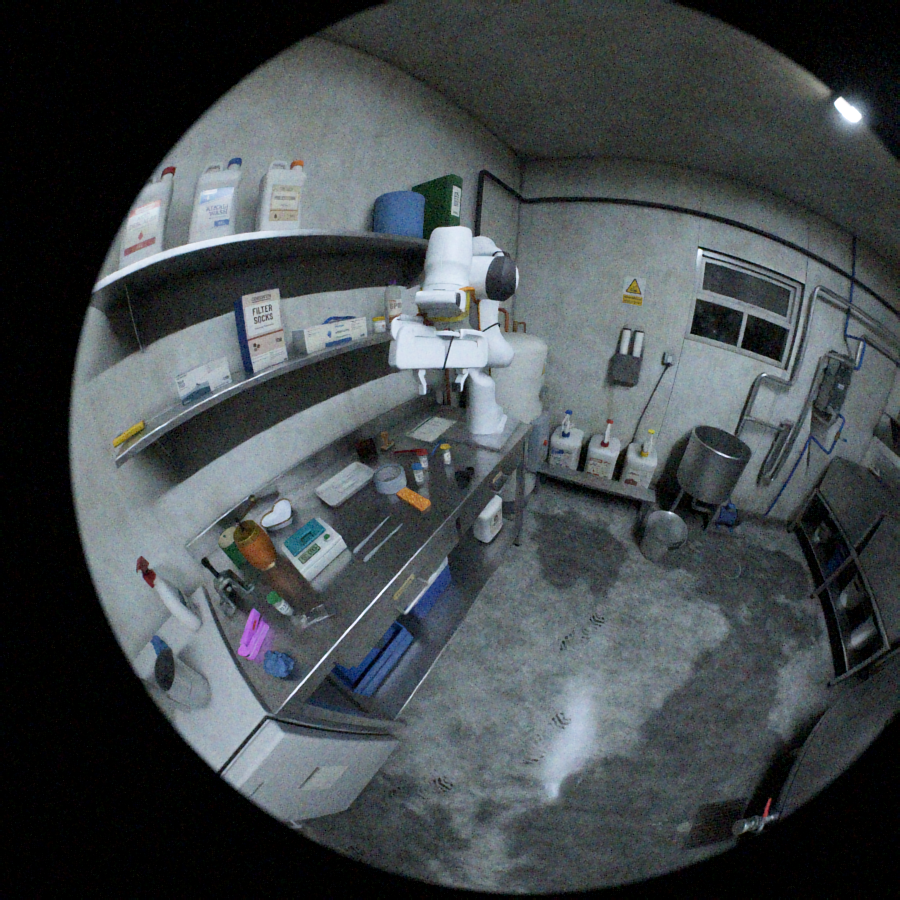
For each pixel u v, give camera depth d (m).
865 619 0.451
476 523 1.374
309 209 0.445
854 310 0.832
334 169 0.425
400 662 0.779
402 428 1.140
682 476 1.692
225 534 0.393
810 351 1.192
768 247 1.033
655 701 0.764
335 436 0.868
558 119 0.782
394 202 0.592
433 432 1.118
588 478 1.935
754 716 0.502
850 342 0.957
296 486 0.712
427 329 0.396
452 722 0.684
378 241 0.601
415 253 0.887
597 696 0.831
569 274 1.721
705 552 1.592
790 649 0.763
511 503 1.863
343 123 0.312
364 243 0.588
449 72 0.347
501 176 1.232
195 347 0.292
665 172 1.074
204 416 0.364
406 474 0.859
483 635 1.113
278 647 0.274
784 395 1.431
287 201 0.301
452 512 0.730
